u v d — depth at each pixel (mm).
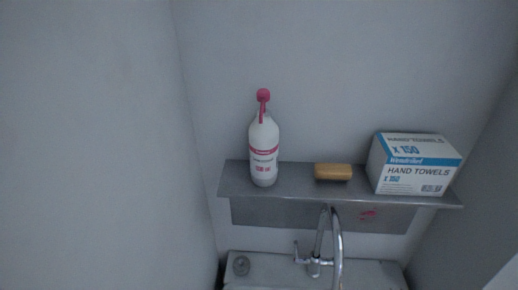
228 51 501
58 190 233
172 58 479
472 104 521
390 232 748
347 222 739
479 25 441
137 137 364
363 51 481
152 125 407
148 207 401
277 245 850
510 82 489
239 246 871
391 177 519
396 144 517
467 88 504
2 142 184
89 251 274
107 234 303
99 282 291
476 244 562
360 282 786
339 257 491
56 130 229
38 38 210
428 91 514
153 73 407
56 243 232
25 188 202
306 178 592
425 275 746
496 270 510
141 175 377
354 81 514
